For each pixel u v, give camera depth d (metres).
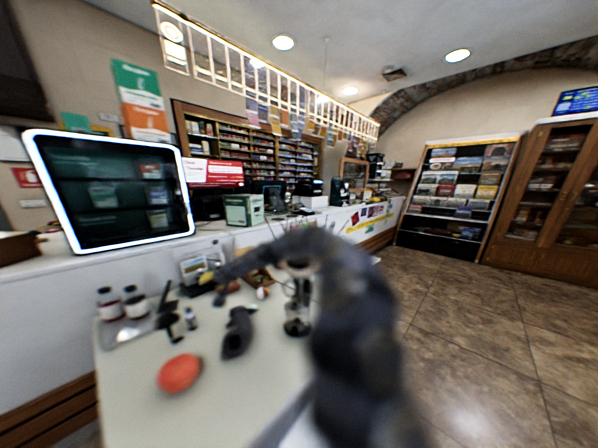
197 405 0.409
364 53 2.048
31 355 0.605
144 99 0.704
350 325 0.143
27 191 1.518
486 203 2.566
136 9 1.548
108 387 0.442
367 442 0.111
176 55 1.081
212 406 0.407
